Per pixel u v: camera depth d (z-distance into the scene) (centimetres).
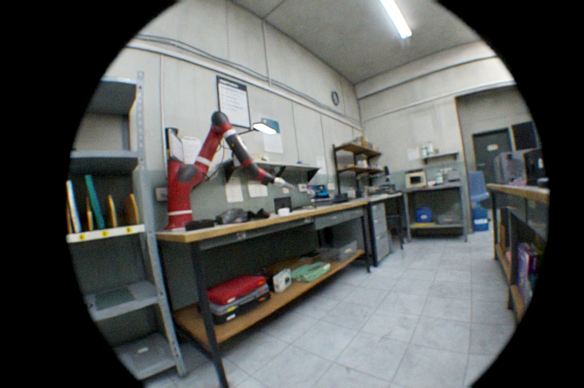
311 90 282.4
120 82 84.5
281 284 142.2
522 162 106.2
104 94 88.2
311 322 141.0
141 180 91.9
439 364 85.6
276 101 227.3
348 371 92.9
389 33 260.1
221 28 176.0
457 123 306.6
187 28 149.9
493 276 158.8
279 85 233.0
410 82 341.9
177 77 145.0
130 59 117.2
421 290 162.6
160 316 125.3
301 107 261.6
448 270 191.2
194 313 120.5
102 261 104.0
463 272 180.0
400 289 170.9
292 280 159.7
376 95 381.9
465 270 183.4
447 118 314.6
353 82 389.9
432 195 342.2
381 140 386.3
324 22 234.4
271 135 217.3
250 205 190.3
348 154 351.8
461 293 145.0
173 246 101.5
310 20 229.1
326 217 164.0
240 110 188.4
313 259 211.0
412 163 357.0
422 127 340.1
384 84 363.1
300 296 184.4
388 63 333.7
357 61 323.2
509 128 438.6
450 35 257.2
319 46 279.2
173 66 142.4
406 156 362.0
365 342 112.5
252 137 198.1
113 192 111.9
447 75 304.6
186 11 147.5
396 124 366.2
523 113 408.6
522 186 75.1
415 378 81.1
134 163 99.6
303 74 271.2
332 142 313.9
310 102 278.0
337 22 236.0
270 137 216.0
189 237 81.2
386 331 119.3
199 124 158.1
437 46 287.2
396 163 374.0
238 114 186.4
